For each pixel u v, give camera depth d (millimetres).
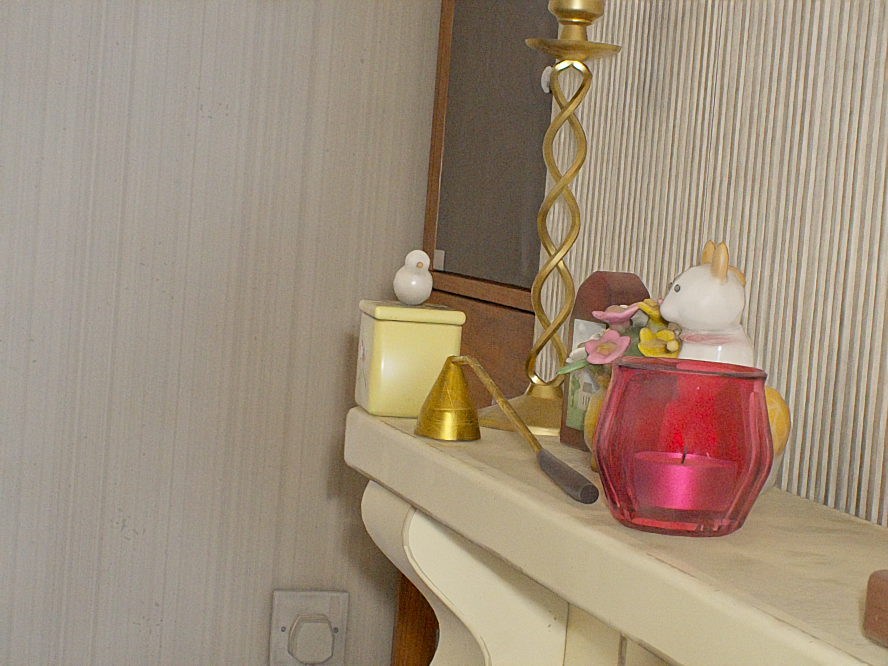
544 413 1101
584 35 1108
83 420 2341
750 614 650
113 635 2370
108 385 2345
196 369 2370
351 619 2442
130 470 2359
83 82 2310
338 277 2405
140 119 2330
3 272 2304
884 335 870
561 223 1258
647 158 1132
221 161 2358
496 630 1095
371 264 2414
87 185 2320
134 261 2341
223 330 2374
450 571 1085
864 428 882
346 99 2390
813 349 931
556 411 1104
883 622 584
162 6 2326
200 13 2338
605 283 1013
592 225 1207
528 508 852
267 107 2367
